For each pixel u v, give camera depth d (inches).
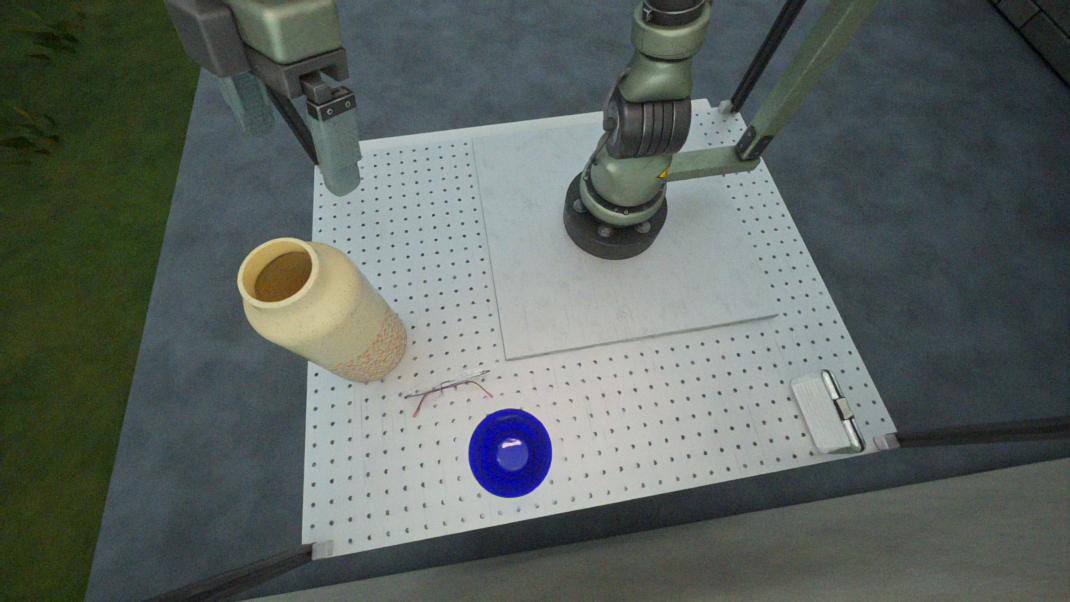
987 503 34.58
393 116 70.34
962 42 78.53
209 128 69.04
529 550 45.71
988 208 63.81
